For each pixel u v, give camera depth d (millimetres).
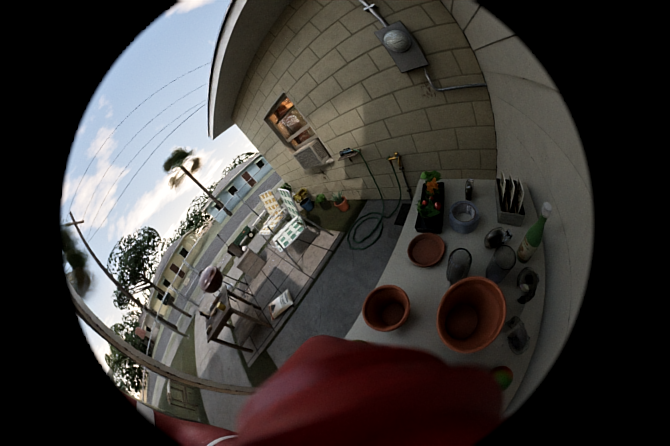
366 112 1129
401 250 483
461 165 942
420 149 1116
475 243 319
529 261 149
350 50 660
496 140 541
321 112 1369
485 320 158
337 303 1327
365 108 1099
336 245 1901
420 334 272
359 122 1259
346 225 2054
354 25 434
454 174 1055
